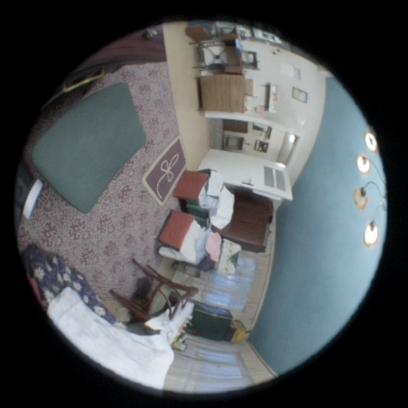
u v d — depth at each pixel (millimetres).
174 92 903
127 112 295
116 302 790
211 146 2860
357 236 301
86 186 257
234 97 1155
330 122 587
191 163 2002
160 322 570
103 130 242
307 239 1350
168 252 1383
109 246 765
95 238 621
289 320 746
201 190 1608
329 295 381
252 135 3630
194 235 1657
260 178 2026
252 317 1652
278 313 1115
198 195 1573
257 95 1189
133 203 985
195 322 1410
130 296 1041
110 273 765
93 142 227
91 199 290
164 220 1616
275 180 1971
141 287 1282
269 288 1964
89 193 276
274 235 2891
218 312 1557
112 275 788
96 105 160
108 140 281
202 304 1890
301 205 1806
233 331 1212
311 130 1143
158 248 1606
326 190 1029
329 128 677
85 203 267
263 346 691
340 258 489
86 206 273
